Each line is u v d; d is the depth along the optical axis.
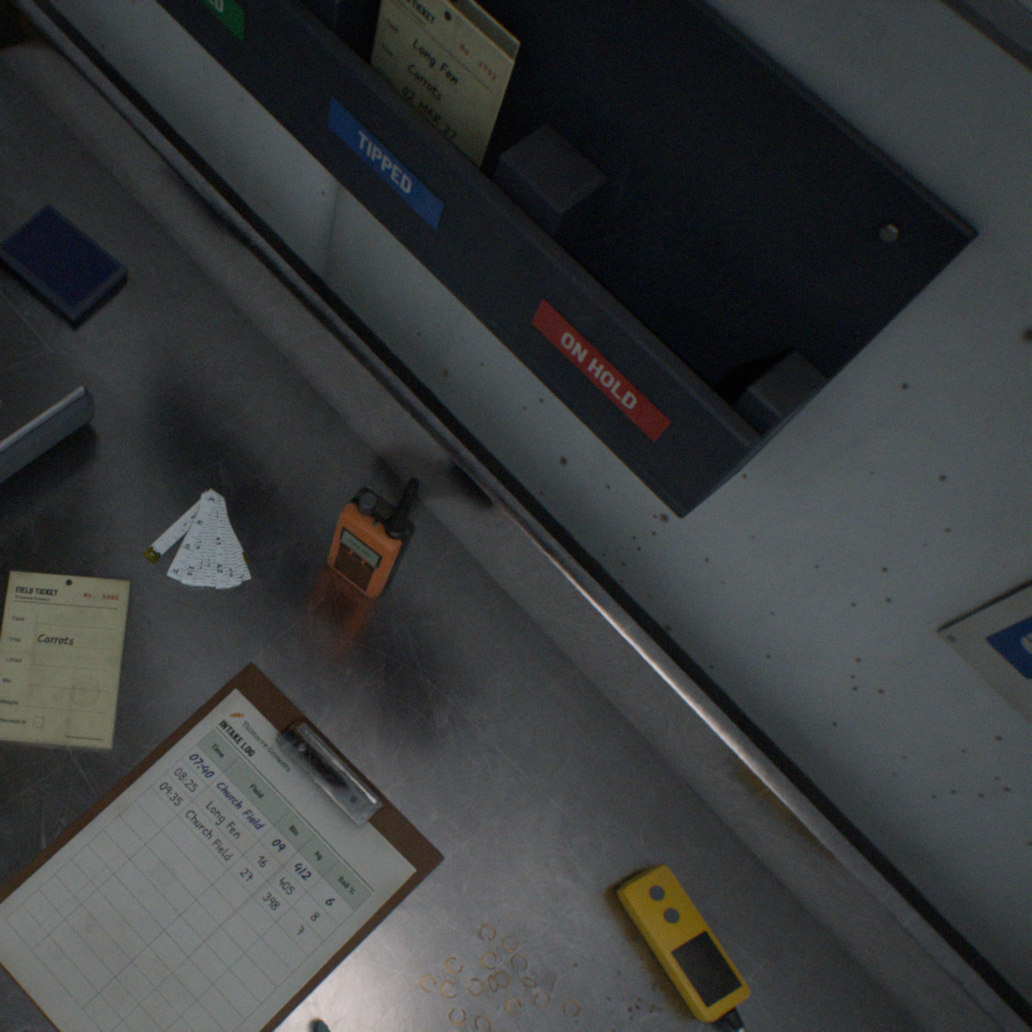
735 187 0.594
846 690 0.795
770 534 0.756
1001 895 0.798
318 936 0.894
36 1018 0.878
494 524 0.926
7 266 1.082
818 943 0.901
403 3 0.675
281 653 0.969
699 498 0.696
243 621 0.977
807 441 0.676
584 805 0.932
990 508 0.601
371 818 0.924
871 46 0.498
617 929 0.903
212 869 0.909
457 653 0.970
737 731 0.849
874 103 0.513
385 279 0.947
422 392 1.017
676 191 0.627
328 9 0.708
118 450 1.025
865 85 0.512
